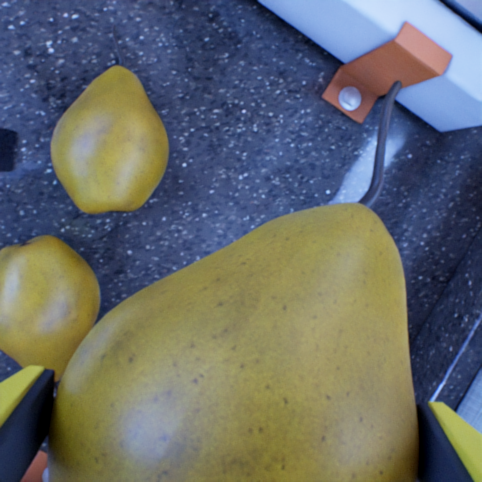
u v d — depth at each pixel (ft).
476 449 0.351
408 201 1.511
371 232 0.414
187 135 1.403
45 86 1.341
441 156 1.519
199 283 0.377
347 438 0.332
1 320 1.174
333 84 1.447
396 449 0.351
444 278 1.541
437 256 1.534
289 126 1.445
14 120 1.334
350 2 1.167
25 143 1.341
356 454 0.333
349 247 0.397
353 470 0.330
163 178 1.400
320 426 0.328
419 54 1.185
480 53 1.216
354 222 0.414
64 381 0.384
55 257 1.207
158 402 0.330
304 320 0.357
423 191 1.516
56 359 1.246
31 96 1.337
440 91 1.286
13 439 0.340
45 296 1.178
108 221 1.383
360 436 0.337
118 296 1.398
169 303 0.368
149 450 0.324
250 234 0.422
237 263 0.387
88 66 1.355
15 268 1.179
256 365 0.335
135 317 0.370
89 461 0.340
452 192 1.531
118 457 0.330
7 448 0.331
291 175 1.453
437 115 1.404
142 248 1.401
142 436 0.327
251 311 0.355
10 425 0.339
